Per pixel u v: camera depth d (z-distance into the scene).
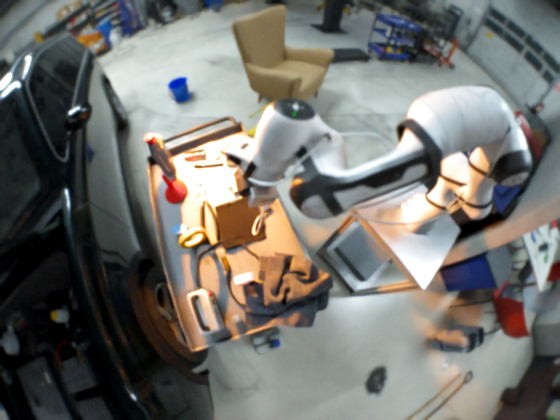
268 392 1.209
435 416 0.958
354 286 1.402
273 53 1.962
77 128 0.759
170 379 0.643
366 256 1.375
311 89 1.950
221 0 4.304
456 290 1.341
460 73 3.359
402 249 0.764
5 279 0.446
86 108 0.741
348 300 1.490
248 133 1.659
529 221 0.594
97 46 3.261
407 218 0.791
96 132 1.119
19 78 0.430
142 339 0.663
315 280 0.693
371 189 0.293
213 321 0.598
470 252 1.106
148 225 1.721
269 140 0.338
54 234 0.685
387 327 1.387
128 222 1.171
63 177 0.682
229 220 0.821
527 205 0.703
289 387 1.226
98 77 1.458
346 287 1.531
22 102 0.472
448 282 1.433
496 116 0.175
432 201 0.633
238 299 0.711
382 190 0.294
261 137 0.347
